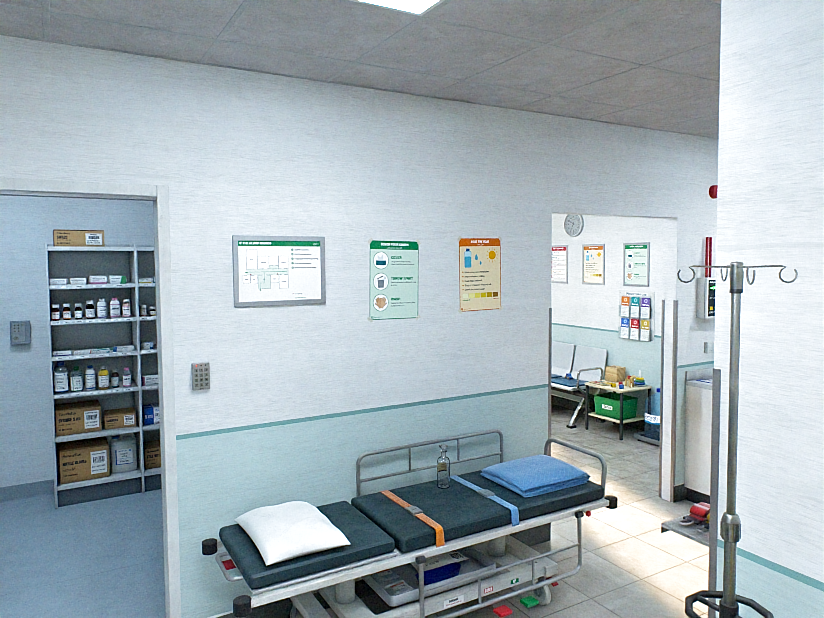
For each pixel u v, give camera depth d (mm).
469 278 3601
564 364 7394
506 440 3795
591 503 3270
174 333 2807
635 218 6538
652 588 3416
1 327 4660
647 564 3684
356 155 3212
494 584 3016
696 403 4546
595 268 7038
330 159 3142
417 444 3411
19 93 2474
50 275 4794
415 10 2228
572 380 6976
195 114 2809
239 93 2902
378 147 3273
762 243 1610
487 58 2769
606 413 6424
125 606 3276
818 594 1521
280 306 3047
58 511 4531
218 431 2925
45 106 2520
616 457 5666
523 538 3891
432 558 3184
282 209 3030
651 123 4132
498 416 3755
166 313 2777
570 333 7423
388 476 3332
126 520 4365
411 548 2729
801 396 1539
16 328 4653
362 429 3302
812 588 1533
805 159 1511
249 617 3035
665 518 4332
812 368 1514
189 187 2810
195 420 2871
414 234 3406
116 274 5023
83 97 2585
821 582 1514
